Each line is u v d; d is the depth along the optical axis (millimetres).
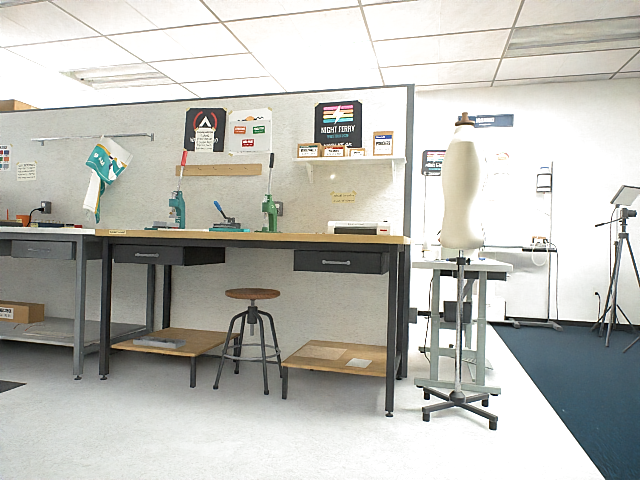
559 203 4851
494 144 5033
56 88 5527
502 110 5014
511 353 3480
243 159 3069
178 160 3204
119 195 3335
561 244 4842
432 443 1855
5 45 4305
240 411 2146
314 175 2933
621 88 4705
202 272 3144
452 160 2097
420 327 4478
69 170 3459
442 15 3518
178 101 3210
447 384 2535
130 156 3307
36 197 3542
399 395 2436
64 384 2466
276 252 2998
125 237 2534
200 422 2004
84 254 2563
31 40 4178
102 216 3374
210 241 2391
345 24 3705
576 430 2030
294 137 2972
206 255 2681
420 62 4432
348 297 2864
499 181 5015
